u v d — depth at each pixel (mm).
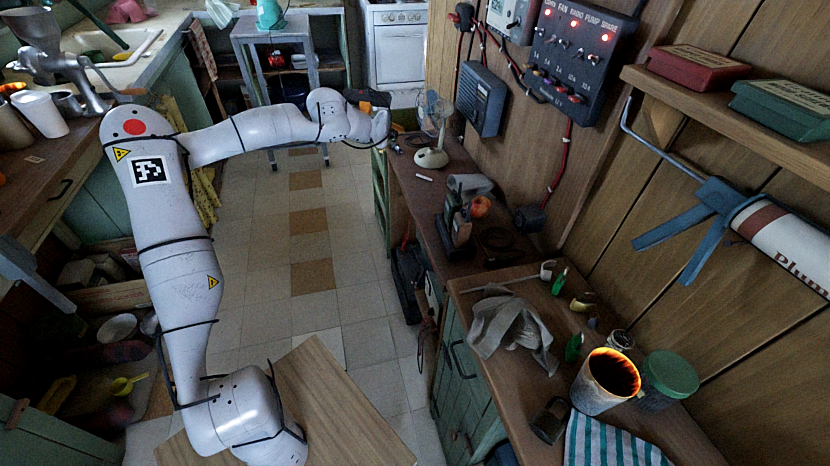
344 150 2758
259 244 1990
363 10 2646
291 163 2602
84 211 1629
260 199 2285
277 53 2760
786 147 325
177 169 499
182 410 434
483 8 986
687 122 506
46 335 1371
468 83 1029
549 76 698
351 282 1812
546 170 825
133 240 1743
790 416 443
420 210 1023
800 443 437
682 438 546
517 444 535
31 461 899
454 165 1203
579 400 554
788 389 440
